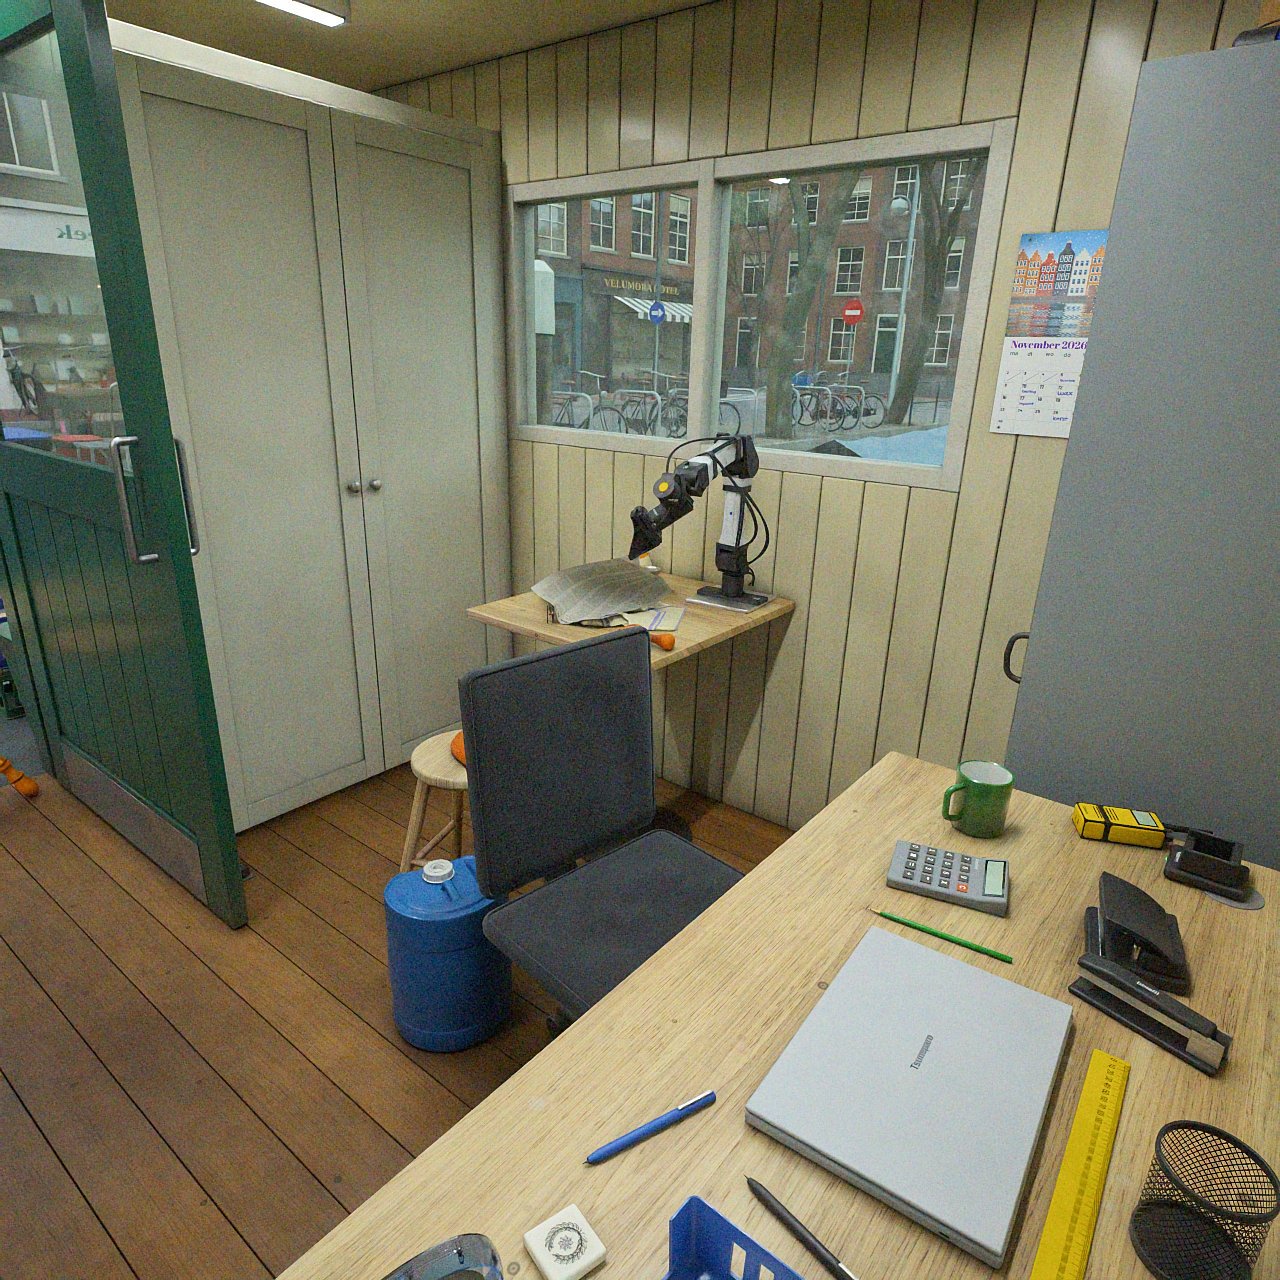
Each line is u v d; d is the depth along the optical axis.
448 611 2.916
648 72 2.279
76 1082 1.658
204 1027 1.801
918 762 1.479
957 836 1.252
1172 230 1.172
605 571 2.171
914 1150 0.727
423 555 2.774
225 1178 1.477
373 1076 1.693
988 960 0.994
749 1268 0.613
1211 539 1.234
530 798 1.492
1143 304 1.214
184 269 2.013
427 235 2.510
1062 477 1.336
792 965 0.976
